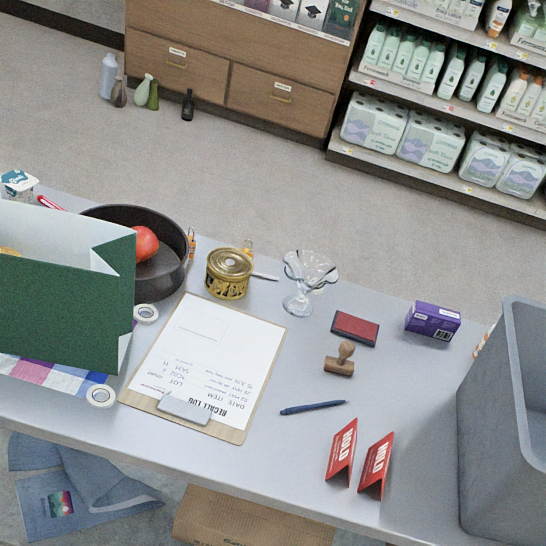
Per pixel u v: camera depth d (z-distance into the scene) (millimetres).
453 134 3187
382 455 1000
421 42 2926
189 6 3009
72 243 975
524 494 877
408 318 1288
